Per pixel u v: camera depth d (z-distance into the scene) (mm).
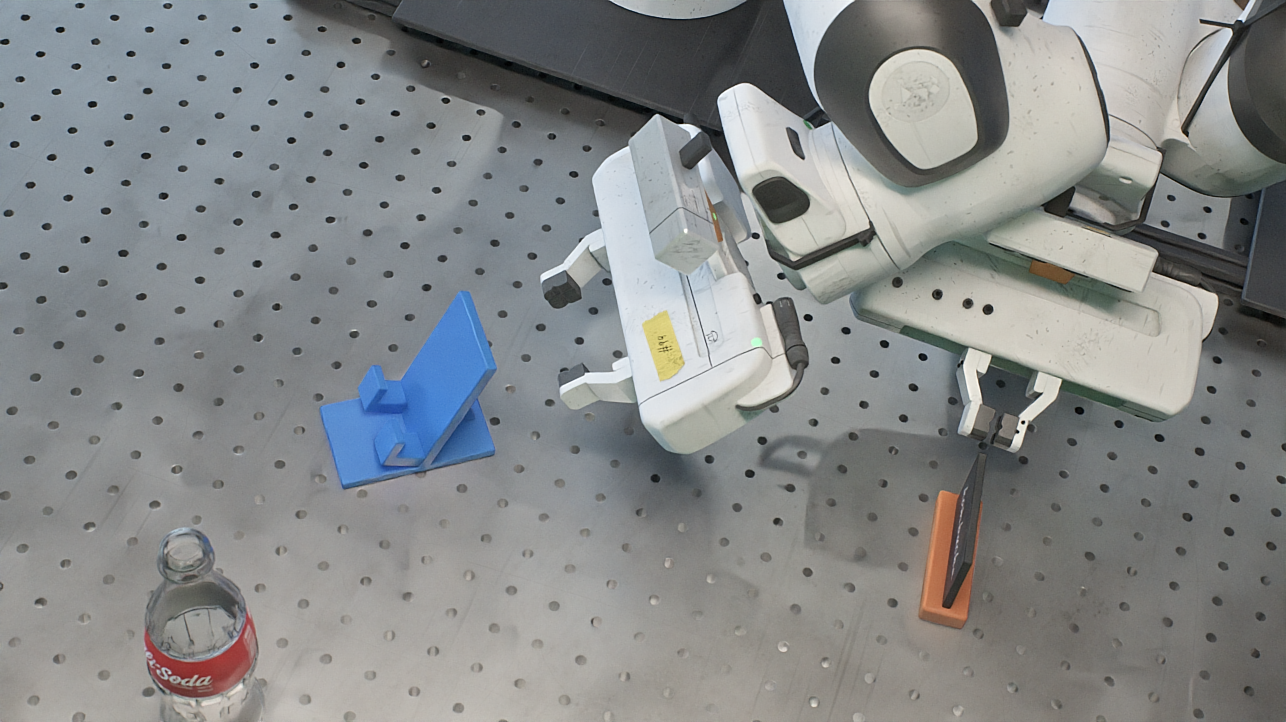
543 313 1153
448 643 1011
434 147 1223
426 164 1214
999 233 1022
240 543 1032
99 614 997
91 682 974
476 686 998
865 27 882
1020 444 1066
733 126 948
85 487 1042
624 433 1107
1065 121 937
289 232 1166
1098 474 1131
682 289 1001
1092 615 1071
